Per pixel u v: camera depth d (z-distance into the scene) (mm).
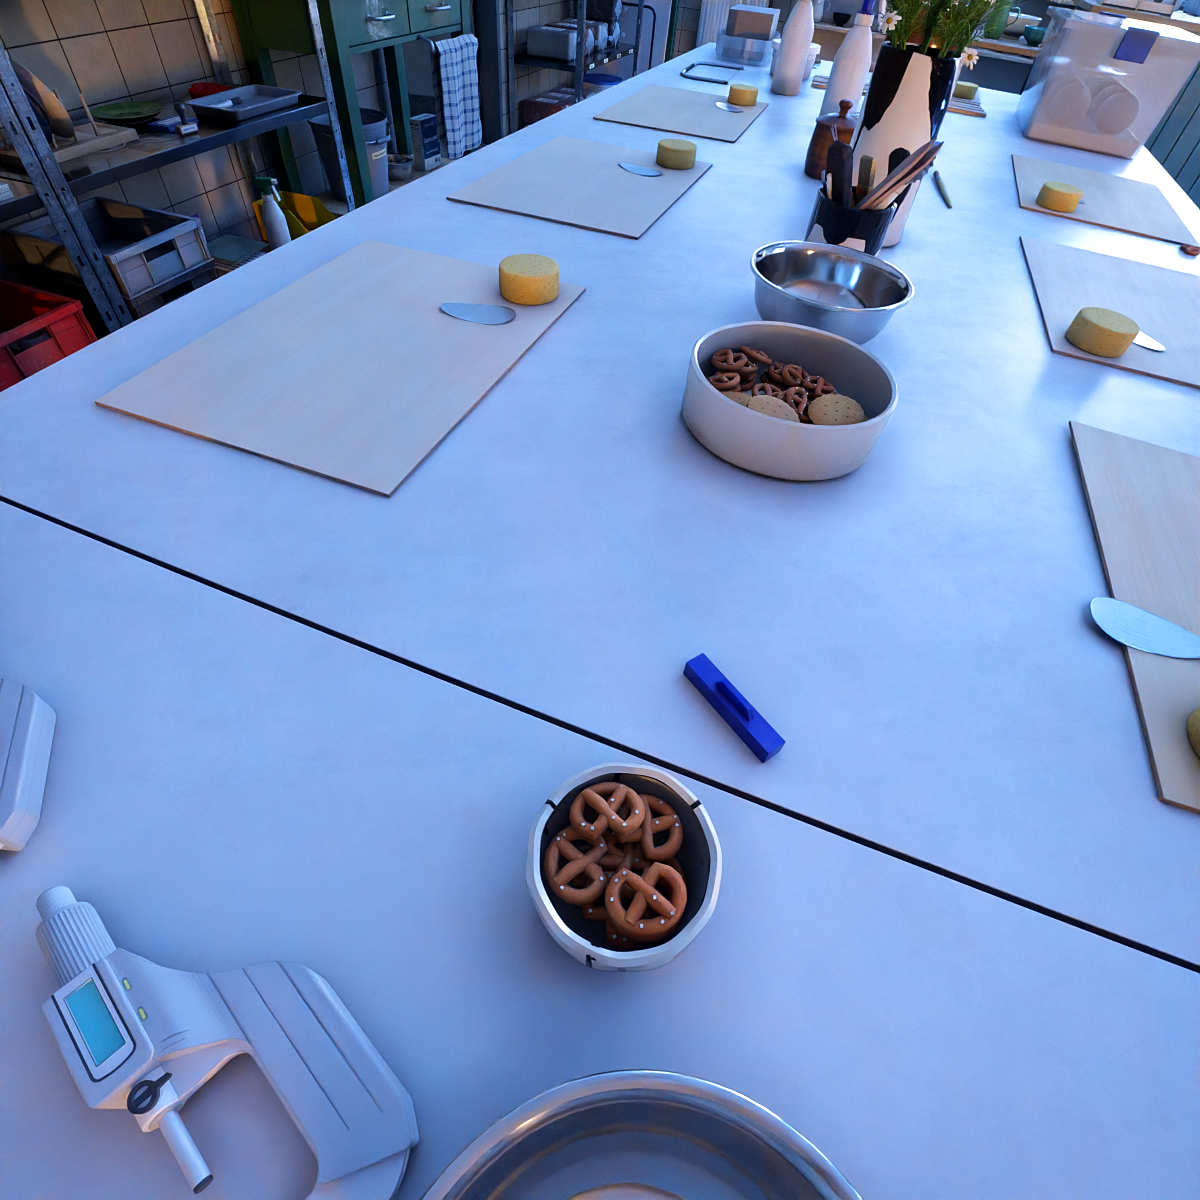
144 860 287
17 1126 223
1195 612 432
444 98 2380
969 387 623
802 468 488
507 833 308
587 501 471
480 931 278
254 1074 239
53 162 1313
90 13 1624
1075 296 792
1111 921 297
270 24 1943
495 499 466
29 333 1401
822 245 685
